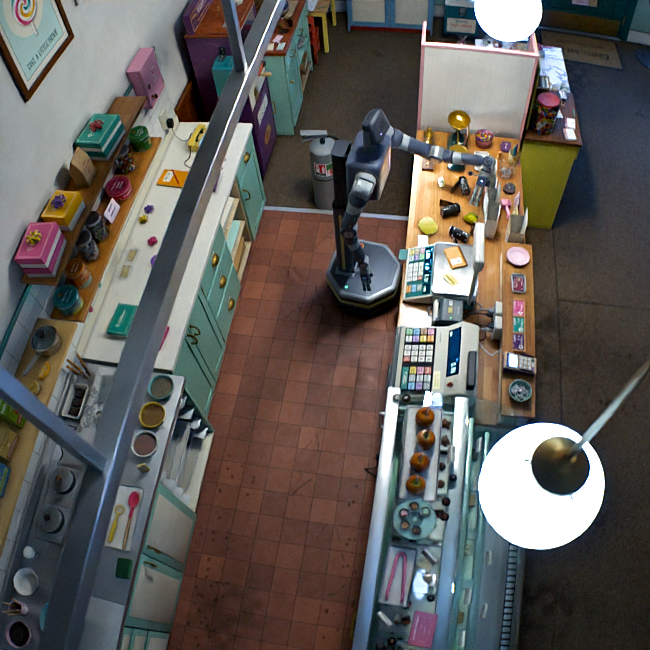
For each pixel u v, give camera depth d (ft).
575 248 14.387
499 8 6.242
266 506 11.750
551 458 3.250
